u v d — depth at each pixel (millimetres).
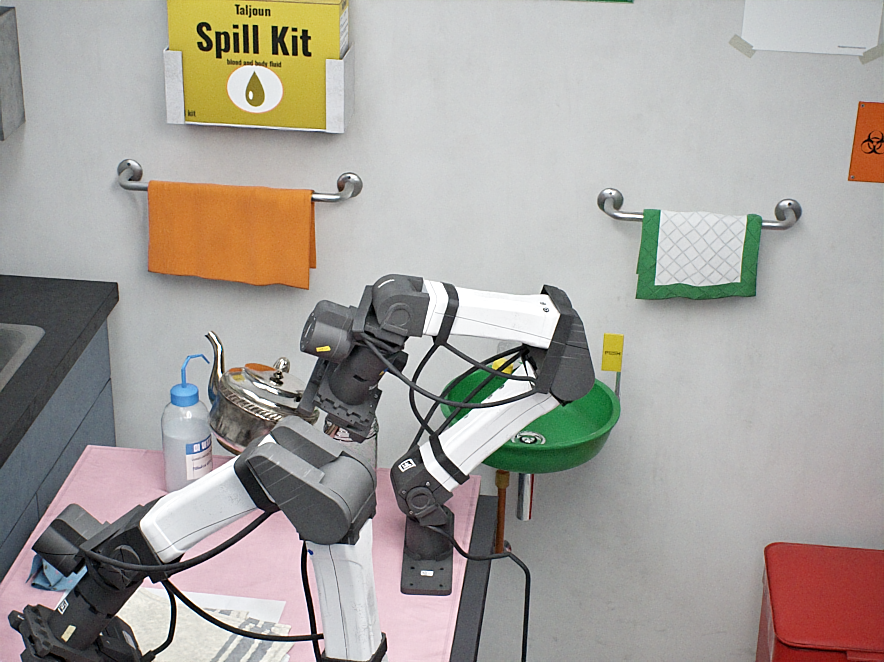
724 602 3079
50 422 2674
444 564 2229
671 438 2941
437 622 2125
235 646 2029
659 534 3031
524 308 2102
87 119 2802
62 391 2725
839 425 2892
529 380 2126
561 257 2813
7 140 2836
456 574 2226
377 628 1746
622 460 2972
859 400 2867
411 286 2088
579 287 2834
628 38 2635
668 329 2849
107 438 3005
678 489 2985
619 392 2736
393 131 2749
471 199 2786
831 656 2697
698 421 2920
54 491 2719
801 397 2877
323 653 1749
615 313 2847
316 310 2082
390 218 2818
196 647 2023
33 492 2613
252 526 1689
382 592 2183
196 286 2917
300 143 2777
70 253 2917
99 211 2875
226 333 2951
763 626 2935
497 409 2161
